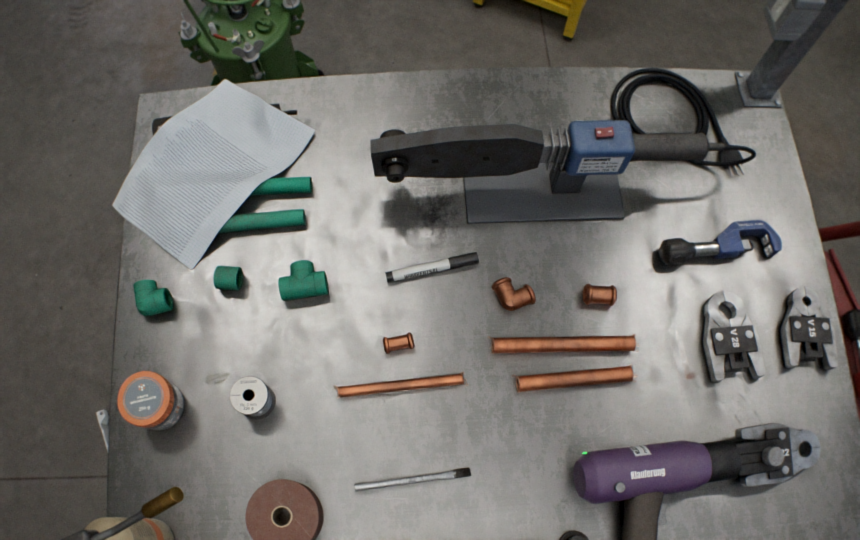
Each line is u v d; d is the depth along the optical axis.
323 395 0.883
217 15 1.615
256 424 0.873
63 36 2.064
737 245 0.903
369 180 0.959
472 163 0.864
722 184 0.959
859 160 1.939
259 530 0.803
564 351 0.884
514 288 0.918
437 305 0.912
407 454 0.864
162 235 0.924
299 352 0.897
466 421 0.874
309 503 0.811
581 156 0.826
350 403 0.880
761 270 0.925
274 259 0.930
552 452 0.864
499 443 0.867
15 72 2.031
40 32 2.072
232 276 0.887
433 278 0.922
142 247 0.936
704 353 0.895
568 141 0.824
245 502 0.849
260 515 0.808
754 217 0.946
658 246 0.934
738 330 0.879
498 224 0.941
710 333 0.882
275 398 0.882
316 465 0.860
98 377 1.772
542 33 2.044
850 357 1.330
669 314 0.909
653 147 0.836
